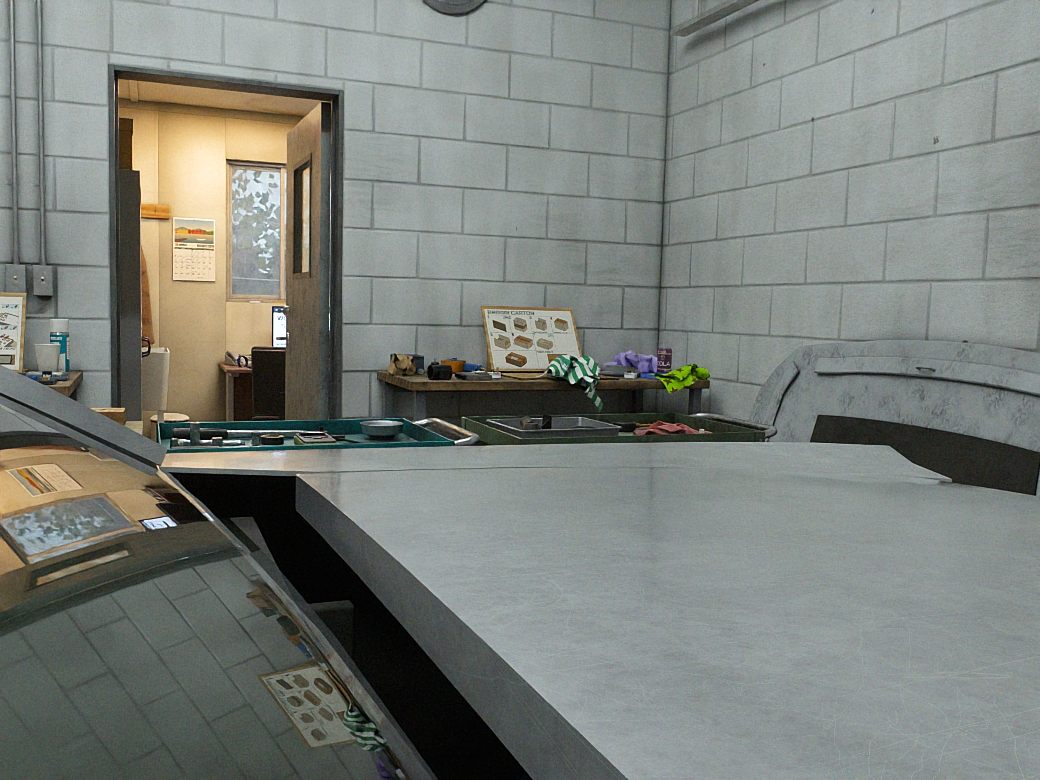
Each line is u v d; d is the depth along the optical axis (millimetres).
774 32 3690
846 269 3319
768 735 235
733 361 3962
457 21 4030
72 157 3525
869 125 3208
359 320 3982
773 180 3701
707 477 729
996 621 339
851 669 283
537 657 286
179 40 3627
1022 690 271
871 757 224
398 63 3951
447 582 370
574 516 517
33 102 3460
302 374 4443
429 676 871
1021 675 283
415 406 3510
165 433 2265
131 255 4645
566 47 4228
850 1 3290
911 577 401
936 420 2840
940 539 493
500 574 384
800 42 3544
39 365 3308
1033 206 2621
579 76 4263
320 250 4046
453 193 4089
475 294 4167
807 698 259
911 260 3037
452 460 784
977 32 2789
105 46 3532
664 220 4482
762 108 3764
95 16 3511
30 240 3495
